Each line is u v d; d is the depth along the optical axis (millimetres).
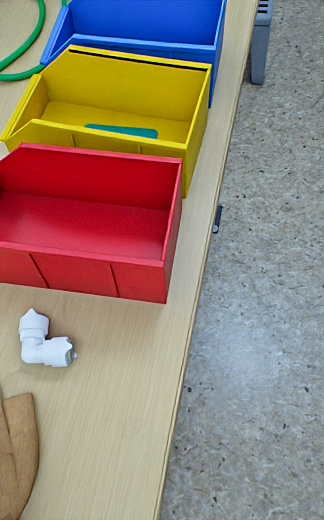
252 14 617
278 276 1279
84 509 346
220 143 514
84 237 457
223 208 1401
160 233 455
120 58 479
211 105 543
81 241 455
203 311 1238
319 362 1158
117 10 574
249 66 1699
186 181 456
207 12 555
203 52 479
